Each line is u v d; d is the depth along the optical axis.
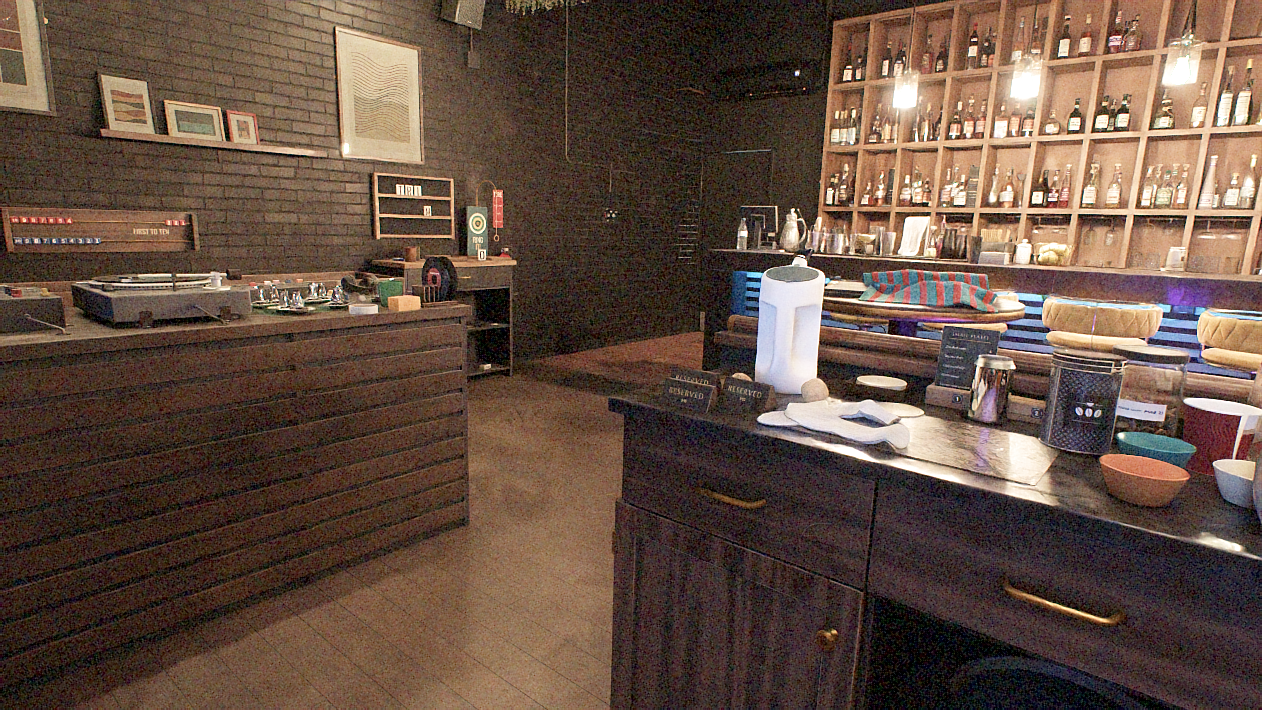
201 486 1.973
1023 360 1.326
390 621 2.089
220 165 3.971
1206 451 0.957
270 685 1.789
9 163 3.280
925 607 0.968
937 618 0.981
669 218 7.306
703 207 7.718
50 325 1.739
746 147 7.203
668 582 1.287
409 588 2.278
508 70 5.418
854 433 1.071
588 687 1.820
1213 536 0.761
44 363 1.671
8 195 3.296
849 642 1.052
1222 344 2.587
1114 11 4.981
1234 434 0.933
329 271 4.558
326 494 2.286
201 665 1.859
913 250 4.054
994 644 1.359
